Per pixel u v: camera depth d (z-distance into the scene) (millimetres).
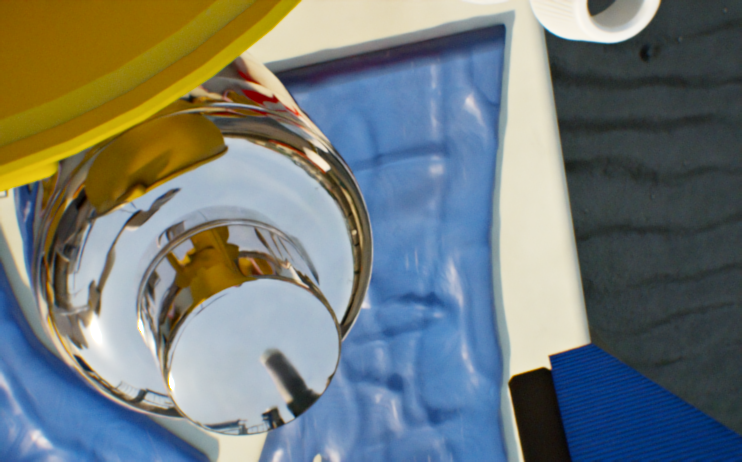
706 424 58
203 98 394
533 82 625
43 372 604
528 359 686
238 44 306
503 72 619
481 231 638
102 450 628
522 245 659
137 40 318
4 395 603
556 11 411
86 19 333
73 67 320
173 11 320
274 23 307
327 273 400
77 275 383
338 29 588
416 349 657
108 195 379
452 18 601
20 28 339
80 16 335
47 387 607
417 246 636
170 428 643
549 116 636
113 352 392
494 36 603
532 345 684
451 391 674
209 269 366
